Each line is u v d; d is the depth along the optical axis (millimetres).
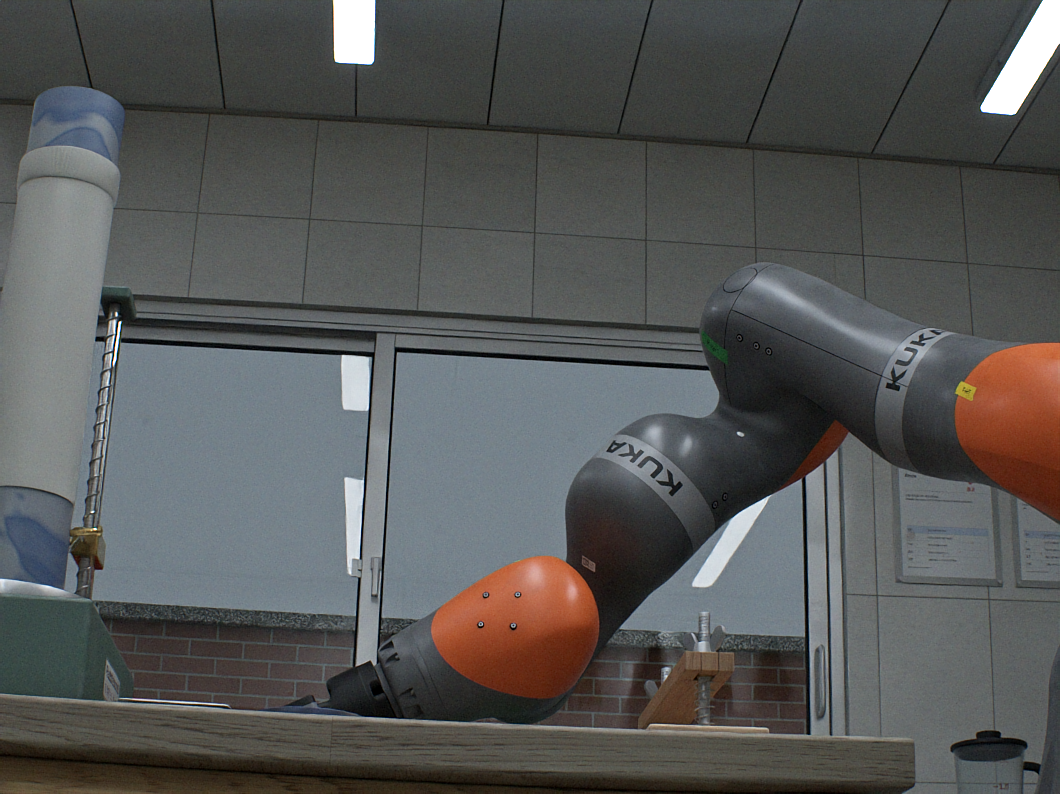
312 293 3981
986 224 4198
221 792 1177
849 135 4153
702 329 1804
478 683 1645
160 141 4088
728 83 3963
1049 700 1457
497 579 1676
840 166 4218
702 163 4187
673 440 1729
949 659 3800
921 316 4093
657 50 3848
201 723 1158
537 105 4076
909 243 4159
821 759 1185
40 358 1359
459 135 4158
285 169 4088
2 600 1241
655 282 4064
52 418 1348
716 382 1826
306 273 3998
